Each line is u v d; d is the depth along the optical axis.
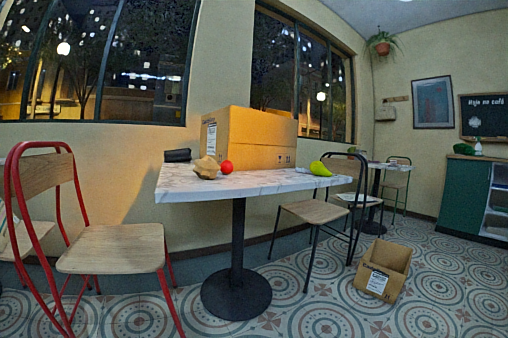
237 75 1.172
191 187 0.370
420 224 1.483
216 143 0.716
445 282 0.580
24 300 0.289
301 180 0.523
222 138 0.670
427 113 1.582
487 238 0.709
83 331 0.346
